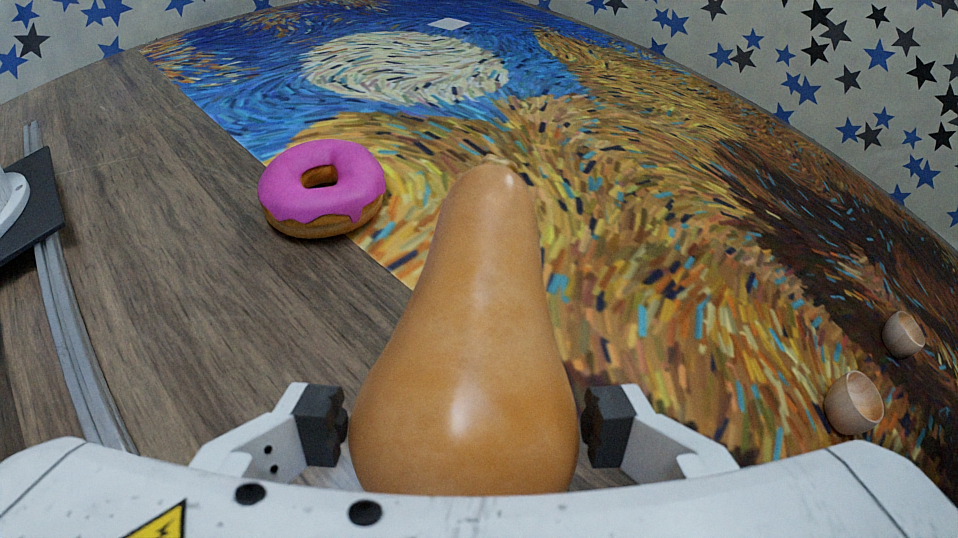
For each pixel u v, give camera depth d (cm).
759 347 28.8
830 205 50.0
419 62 56.6
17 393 17.2
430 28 69.9
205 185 32.9
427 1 86.4
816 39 60.8
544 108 50.9
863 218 50.4
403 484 9.0
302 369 23.1
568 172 41.1
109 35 52.1
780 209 45.0
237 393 21.3
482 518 5.9
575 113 51.5
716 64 79.0
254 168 35.2
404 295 28.0
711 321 30.1
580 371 25.6
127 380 20.1
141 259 26.3
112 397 19.1
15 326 20.0
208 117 40.8
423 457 8.9
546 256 32.3
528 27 80.0
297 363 23.3
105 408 16.9
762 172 51.4
